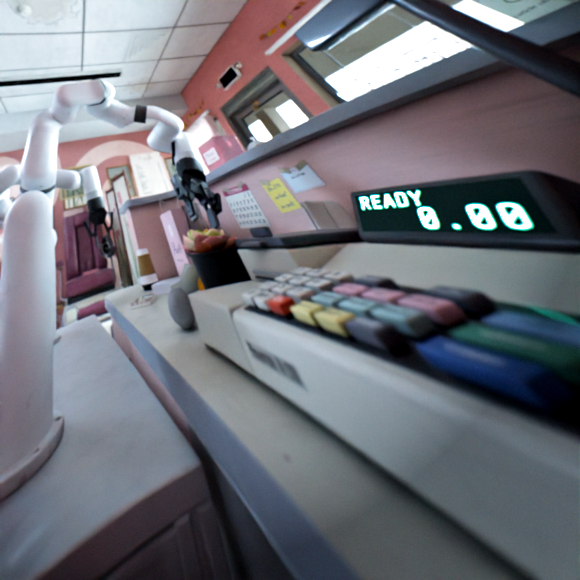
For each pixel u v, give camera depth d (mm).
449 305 225
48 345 455
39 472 384
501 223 298
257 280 445
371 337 209
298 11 2516
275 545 245
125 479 327
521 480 158
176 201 1223
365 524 192
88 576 287
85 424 432
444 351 182
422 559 178
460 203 323
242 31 3118
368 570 174
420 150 507
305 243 390
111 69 3515
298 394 259
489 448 163
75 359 683
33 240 503
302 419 262
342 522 193
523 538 165
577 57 402
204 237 508
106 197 4032
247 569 290
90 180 1060
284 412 271
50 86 3576
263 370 294
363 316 226
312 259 379
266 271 420
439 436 178
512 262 277
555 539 156
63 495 339
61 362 700
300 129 628
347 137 588
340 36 434
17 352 432
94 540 293
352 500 203
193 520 312
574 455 148
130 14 2753
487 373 168
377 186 563
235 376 330
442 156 489
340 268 354
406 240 347
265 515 234
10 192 3978
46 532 311
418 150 508
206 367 358
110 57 3299
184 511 308
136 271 2842
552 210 283
